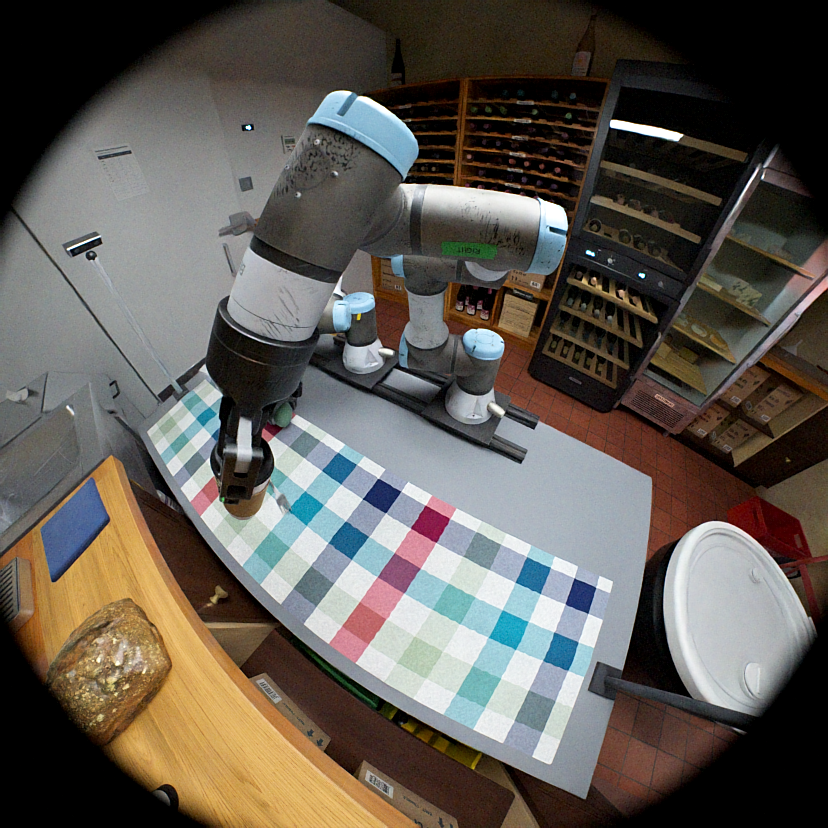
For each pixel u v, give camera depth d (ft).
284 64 2.544
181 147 2.261
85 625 0.548
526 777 1.172
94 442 1.393
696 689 0.916
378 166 0.326
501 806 0.952
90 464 1.267
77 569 0.829
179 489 1.837
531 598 1.445
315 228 0.363
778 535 2.963
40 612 0.648
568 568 1.550
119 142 1.670
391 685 1.118
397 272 1.270
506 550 1.666
